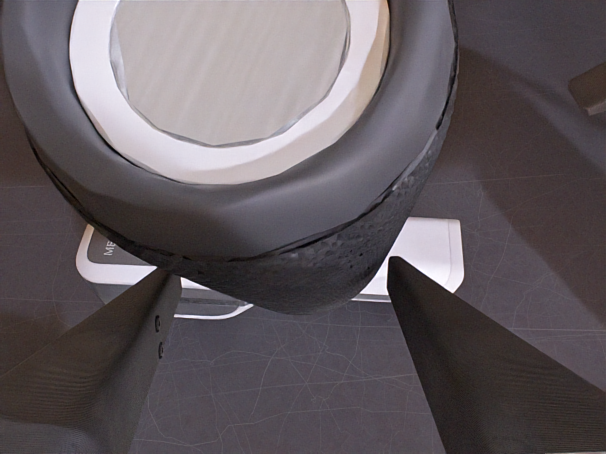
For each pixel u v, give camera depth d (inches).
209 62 3.26
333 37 3.24
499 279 13.29
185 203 2.73
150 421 11.78
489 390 3.76
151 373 4.81
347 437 11.36
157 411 11.90
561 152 15.51
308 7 3.29
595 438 3.28
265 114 3.16
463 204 14.65
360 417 11.58
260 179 2.87
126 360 4.21
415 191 3.52
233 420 11.69
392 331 12.66
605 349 12.13
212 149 3.14
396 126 2.83
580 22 18.87
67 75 3.25
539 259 13.54
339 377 12.11
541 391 3.74
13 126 17.46
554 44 18.27
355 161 2.75
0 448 3.19
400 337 12.57
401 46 2.94
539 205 14.49
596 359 12.01
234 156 3.11
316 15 3.27
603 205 14.37
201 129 3.17
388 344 12.49
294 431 11.49
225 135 3.15
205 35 3.29
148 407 11.96
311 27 3.26
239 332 12.87
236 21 3.30
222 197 2.73
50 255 14.46
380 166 2.88
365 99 3.12
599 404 3.60
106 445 3.59
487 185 14.98
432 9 2.95
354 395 11.86
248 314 13.13
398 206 3.36
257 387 12.08
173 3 3.36
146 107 3.22
